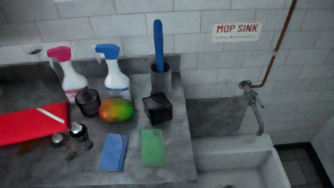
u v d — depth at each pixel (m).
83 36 0.870
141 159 0.710
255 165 1.530
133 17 0.820
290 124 1.417
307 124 1.430
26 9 0.769
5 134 0.756
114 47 0.707
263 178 1.488
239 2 0.789
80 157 0.720
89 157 0.720
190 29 0.868
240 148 1.390
